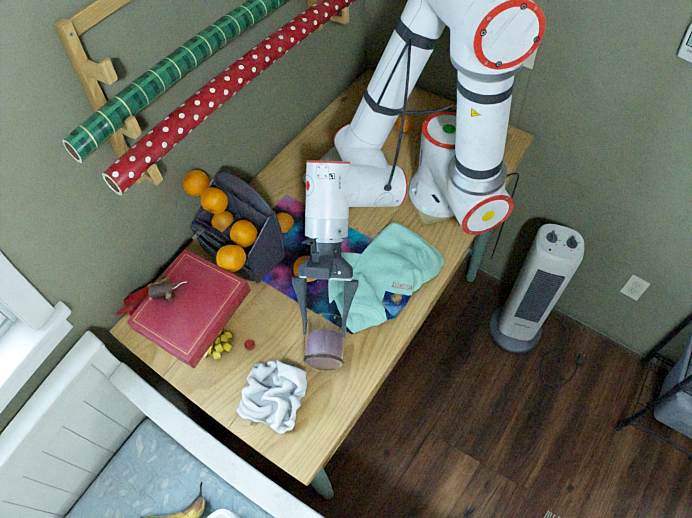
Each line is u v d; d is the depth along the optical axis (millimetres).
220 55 989
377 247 1144
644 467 1501
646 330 1626
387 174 930
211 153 1121
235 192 1067
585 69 1101
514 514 1470
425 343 1833
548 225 1396
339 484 1567
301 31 1021
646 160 1169
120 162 806
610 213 1378
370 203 934
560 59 1125
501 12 592
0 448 812
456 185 943
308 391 977
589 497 1471
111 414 1094
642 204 1277
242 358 1022
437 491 1535
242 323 1067
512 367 1759
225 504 1064
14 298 788
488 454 1592
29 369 886
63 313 893
